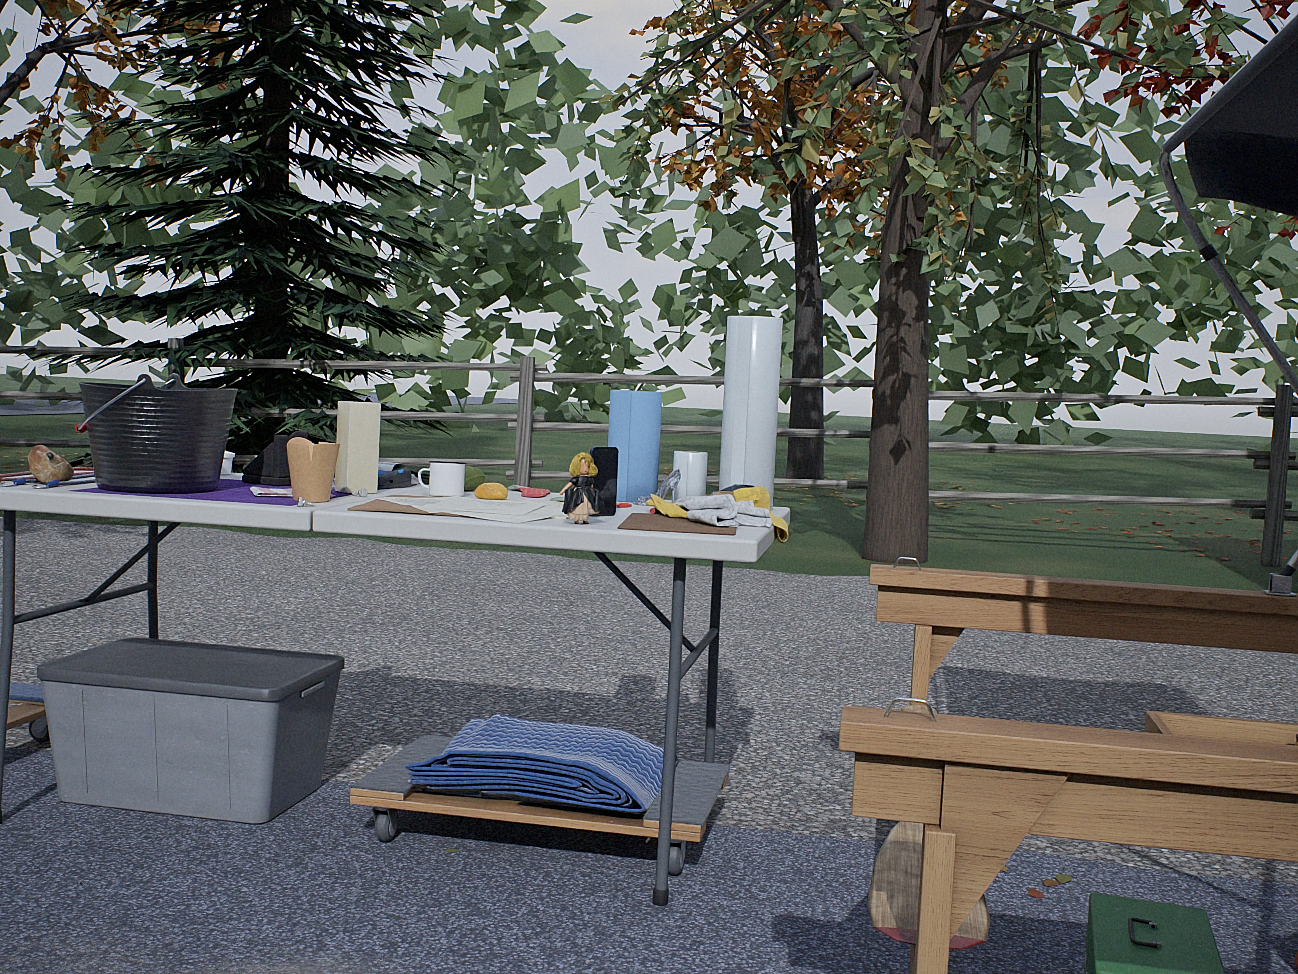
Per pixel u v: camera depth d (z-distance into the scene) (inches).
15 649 186.22
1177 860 121.77
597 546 103.01
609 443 128.45
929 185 266.22
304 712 123.83
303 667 126.21
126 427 112.23
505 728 126.22
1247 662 218.85
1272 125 104.30
